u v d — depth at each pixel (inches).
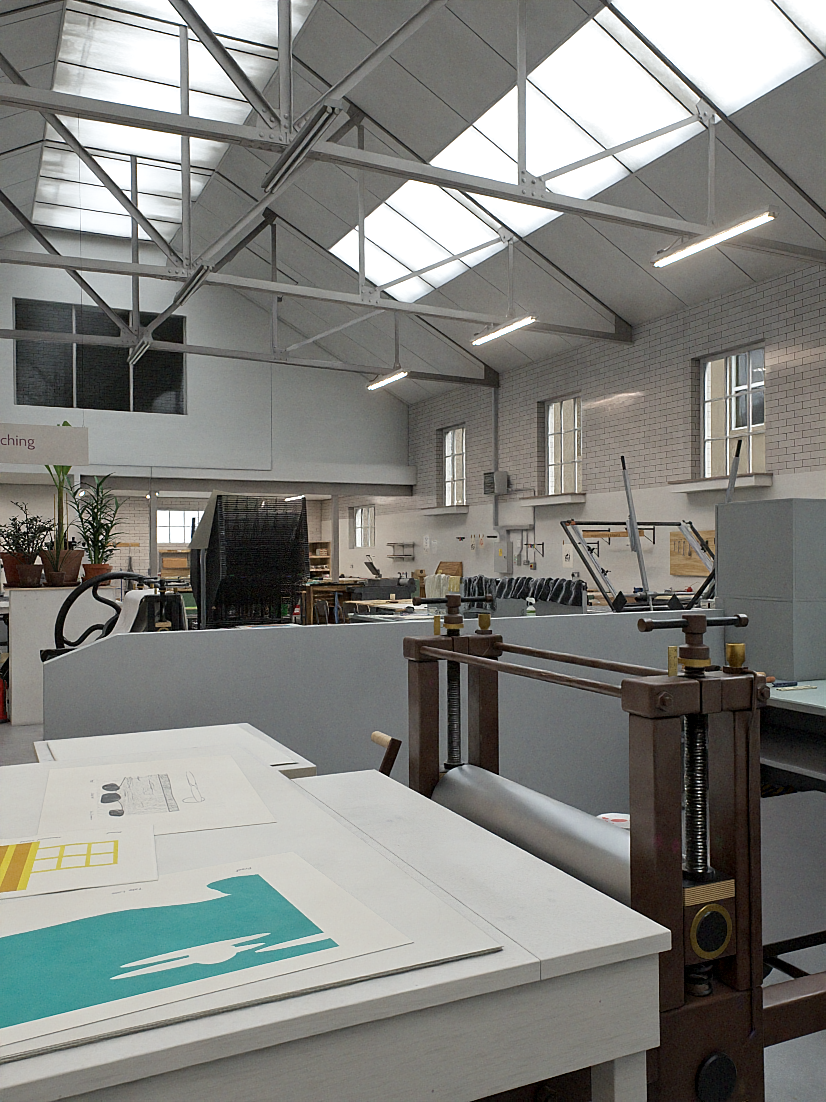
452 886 50.79
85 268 409.04
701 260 455.64
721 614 177.42
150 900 48.34
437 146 464.99
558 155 432.17
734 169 391.73
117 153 561.03
